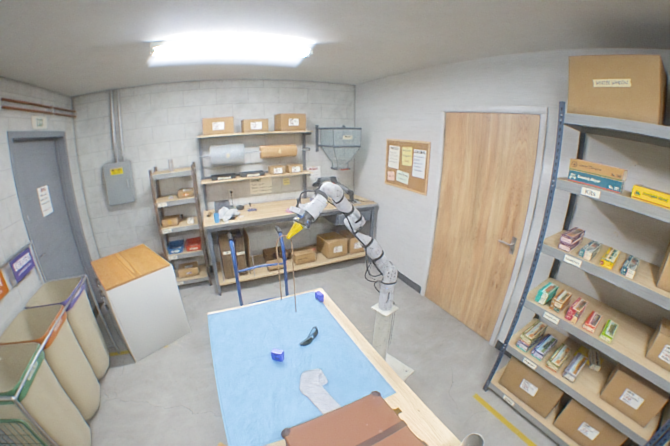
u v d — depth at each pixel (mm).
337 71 2850
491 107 1900
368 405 764
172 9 1032
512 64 1628
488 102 1926
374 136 3511
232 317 1411
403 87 2818
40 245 1690
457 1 1021
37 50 903
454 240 2566
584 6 693
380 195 3618
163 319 2164
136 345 1951
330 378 1041
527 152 1718
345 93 3657
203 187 3197
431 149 2646
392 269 1672
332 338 1279
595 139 1224
